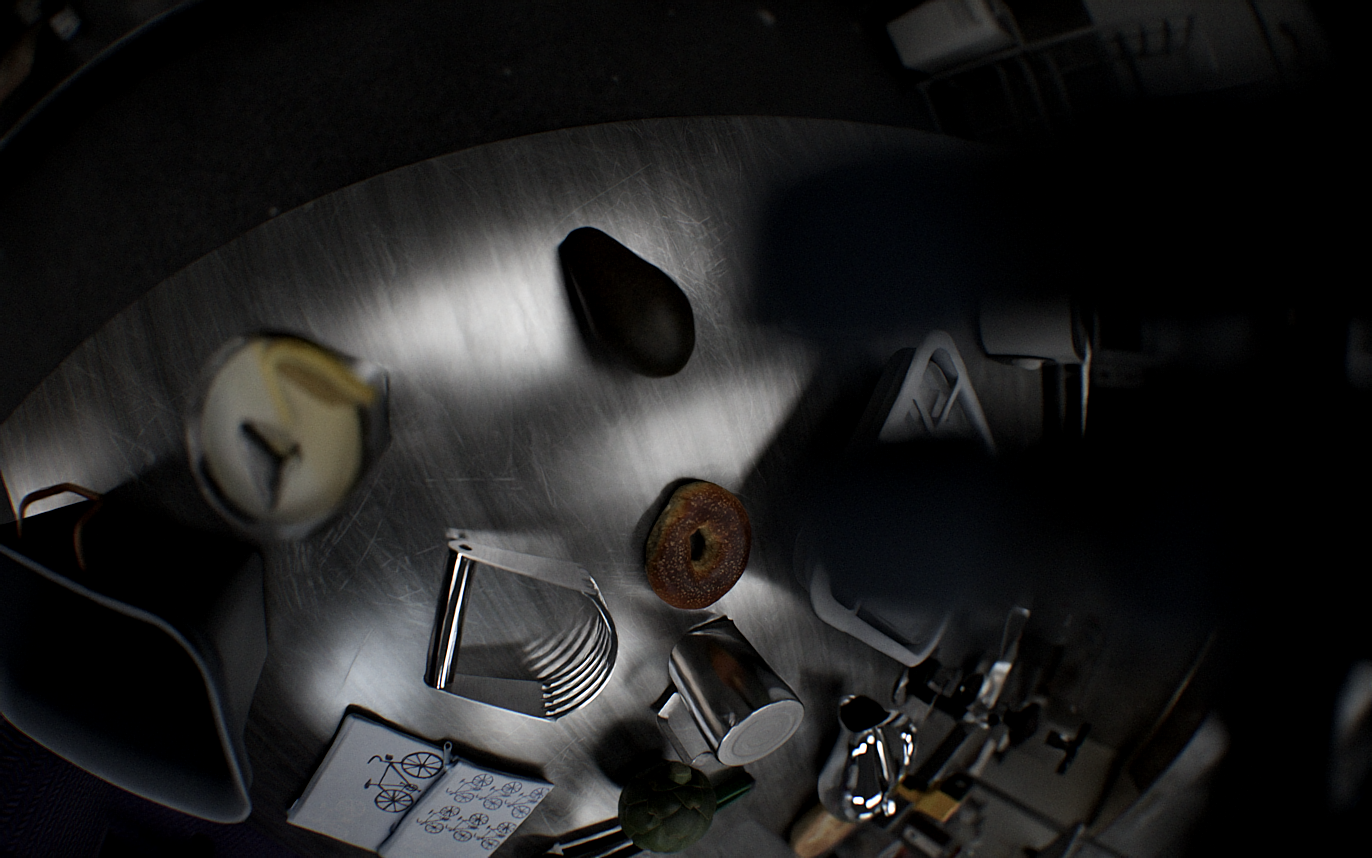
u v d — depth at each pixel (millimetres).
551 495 298
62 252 360
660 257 311
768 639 421
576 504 307
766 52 1302
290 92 660
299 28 602
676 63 1150
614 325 246
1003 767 2752
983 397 594
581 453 304
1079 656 2366
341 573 235
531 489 291
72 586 59
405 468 250
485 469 275
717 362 346
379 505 244
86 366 122
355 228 213
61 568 66
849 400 426
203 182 600
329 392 113
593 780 347
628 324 242
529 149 255
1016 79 1485
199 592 128
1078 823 464
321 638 229
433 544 264
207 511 185
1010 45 1172
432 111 867
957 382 405
